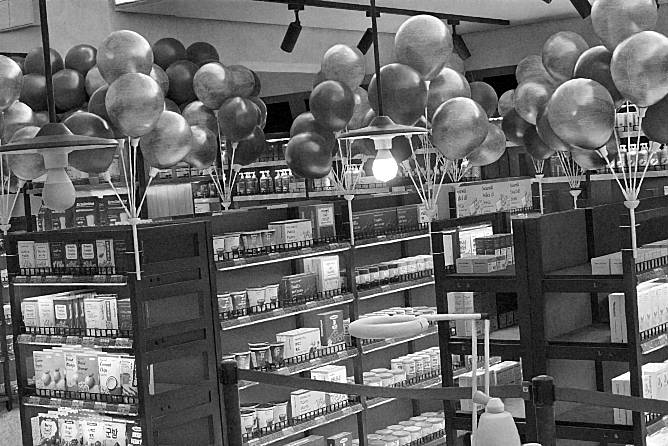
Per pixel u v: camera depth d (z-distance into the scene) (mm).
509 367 4801
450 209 6650
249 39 8160
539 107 5511
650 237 5178
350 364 6460
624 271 4087
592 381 4665
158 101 4503
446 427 4581
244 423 5301
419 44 4425
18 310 5208
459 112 4359
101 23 7163
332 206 5814
